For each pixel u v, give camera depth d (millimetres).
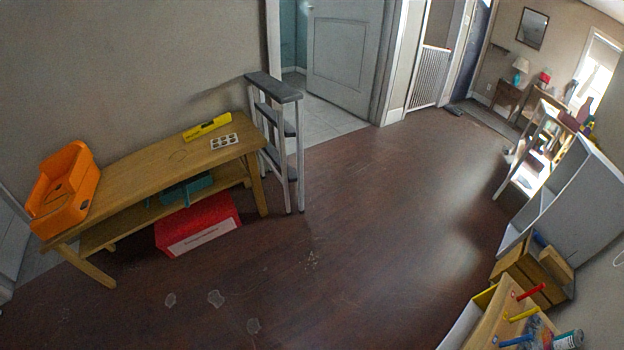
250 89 841
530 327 338
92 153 547
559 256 434
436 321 660
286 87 669
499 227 992
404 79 1548
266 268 840
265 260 867
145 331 543
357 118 1839
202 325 626
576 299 313
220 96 831
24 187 311
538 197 775
